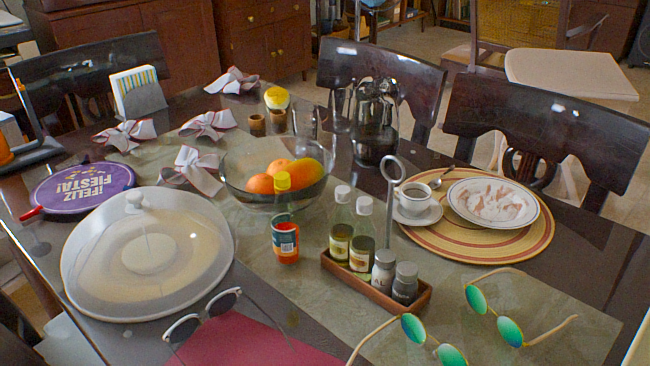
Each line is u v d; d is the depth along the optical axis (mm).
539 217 993
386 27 4140
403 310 760
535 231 956
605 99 1783
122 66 1565
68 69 1456
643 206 2264
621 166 1030
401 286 764
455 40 4417
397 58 1387
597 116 1062
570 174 2288
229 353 726
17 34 2109
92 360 1026
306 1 3276
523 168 1217
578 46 3926
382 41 4418
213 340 746
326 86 1560
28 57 2175
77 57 1471
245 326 768
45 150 1230
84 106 1514
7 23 2128
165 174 1116
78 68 1478
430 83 1294
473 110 1241
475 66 2754
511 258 891
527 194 1032
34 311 1771
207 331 761
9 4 2400
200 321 757
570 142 1119
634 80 3562
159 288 768
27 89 1358
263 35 3118
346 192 784
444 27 4759
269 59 3231
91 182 1112
